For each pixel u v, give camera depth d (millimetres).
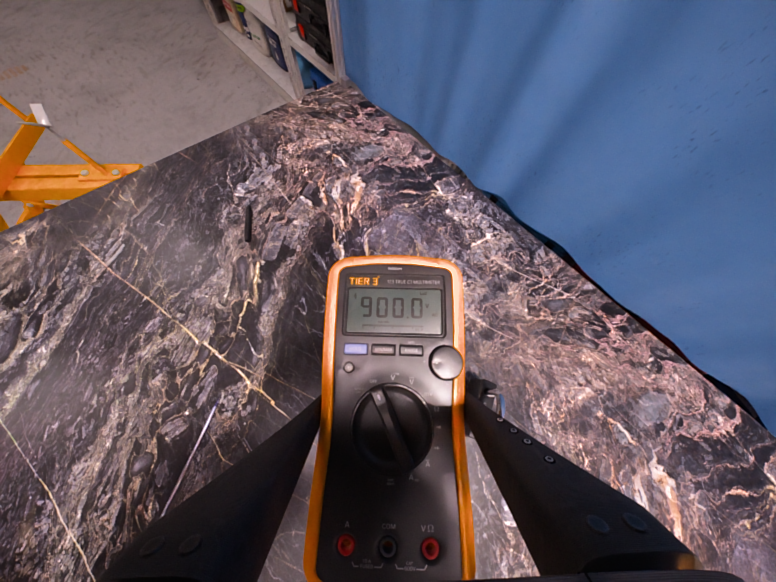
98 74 1724
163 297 401
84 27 1918
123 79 1719
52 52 1785
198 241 442
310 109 587
